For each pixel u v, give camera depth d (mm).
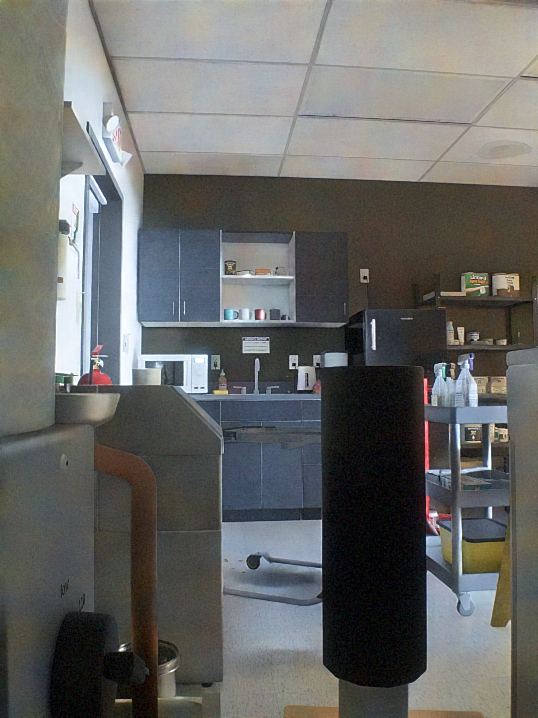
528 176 4676
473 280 4522
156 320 4246
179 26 2722
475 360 4783
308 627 2174
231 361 4598
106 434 1710
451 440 2264
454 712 1381
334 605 161
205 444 1735
